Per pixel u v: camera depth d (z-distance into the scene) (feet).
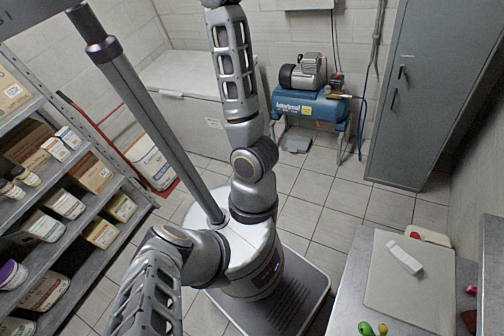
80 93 6.367
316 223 6.383
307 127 8.429
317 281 4.716
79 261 6.700
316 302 4.512
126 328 1.134
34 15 1.062
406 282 2.770
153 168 7.313
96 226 6.317
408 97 4.527
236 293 3.300
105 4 6.376
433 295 2.648
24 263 5.447
